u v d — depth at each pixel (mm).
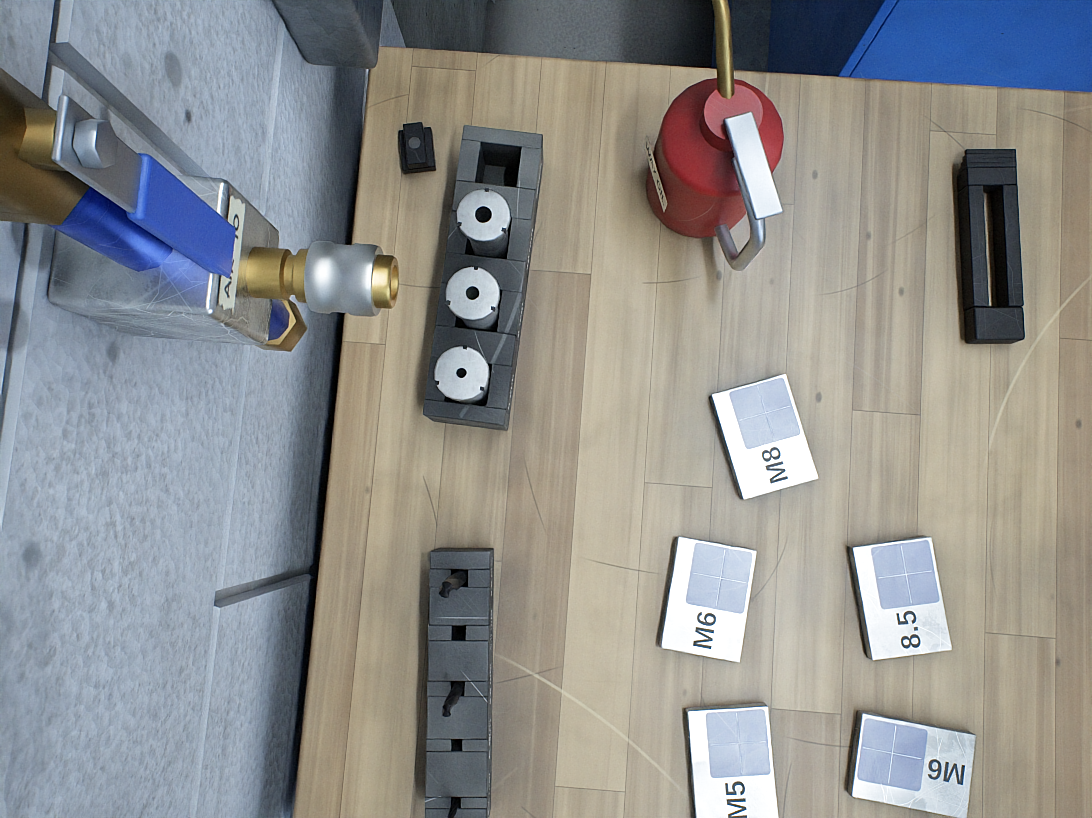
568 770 559
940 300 590
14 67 274
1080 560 571
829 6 1003
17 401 288
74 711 337
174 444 405
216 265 293
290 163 539
